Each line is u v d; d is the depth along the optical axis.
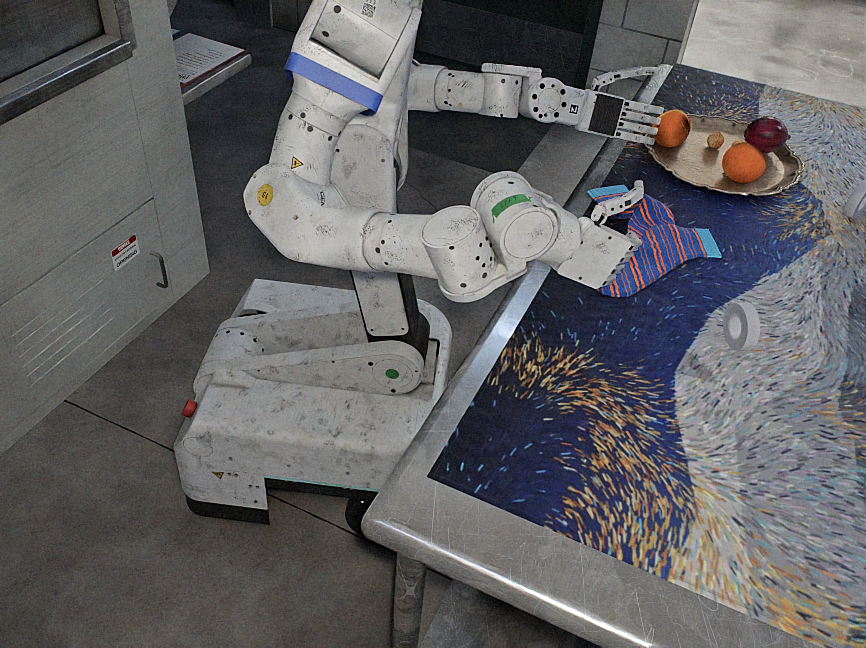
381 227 1.010
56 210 1.953
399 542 0.945
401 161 1.626
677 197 1.525
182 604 1.795
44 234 1.944
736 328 1.217
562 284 1.306
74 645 1.713
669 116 1.607
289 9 4.053
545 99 1.500
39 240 1.936
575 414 1.097
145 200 2.239
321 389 1.791
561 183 3.209
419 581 1.064
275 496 2.021
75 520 1.936
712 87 1.892
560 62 3.706
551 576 0.912
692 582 0.918
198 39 2.525
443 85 1.537
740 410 1.122
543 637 1.529
